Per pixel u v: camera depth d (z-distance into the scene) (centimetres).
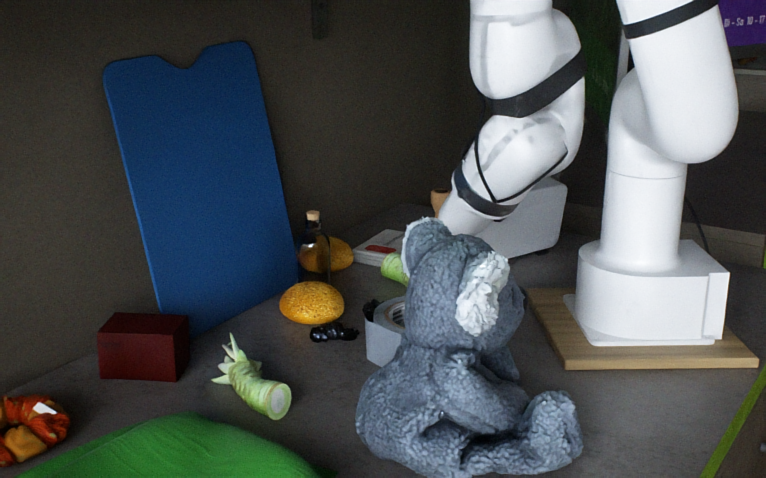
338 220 140.6
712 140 90.4
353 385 97.1
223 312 110.9
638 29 86.5
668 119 89.6
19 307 95.6
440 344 80.8
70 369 100.3
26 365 97.6
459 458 80.7
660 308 103.0
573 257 132.2
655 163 100.5
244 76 115.5
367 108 142.0
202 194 108.9
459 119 167.7
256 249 115.9
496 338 81.9
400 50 147.1
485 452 81.3
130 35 101.3
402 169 153.9
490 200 102.4
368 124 143.0
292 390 96.1
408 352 82.8
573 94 101.4
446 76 160.9
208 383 97.4
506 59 95.0
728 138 91.2
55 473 75.3
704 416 92.5
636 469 83.8
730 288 122.4
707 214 157.2
